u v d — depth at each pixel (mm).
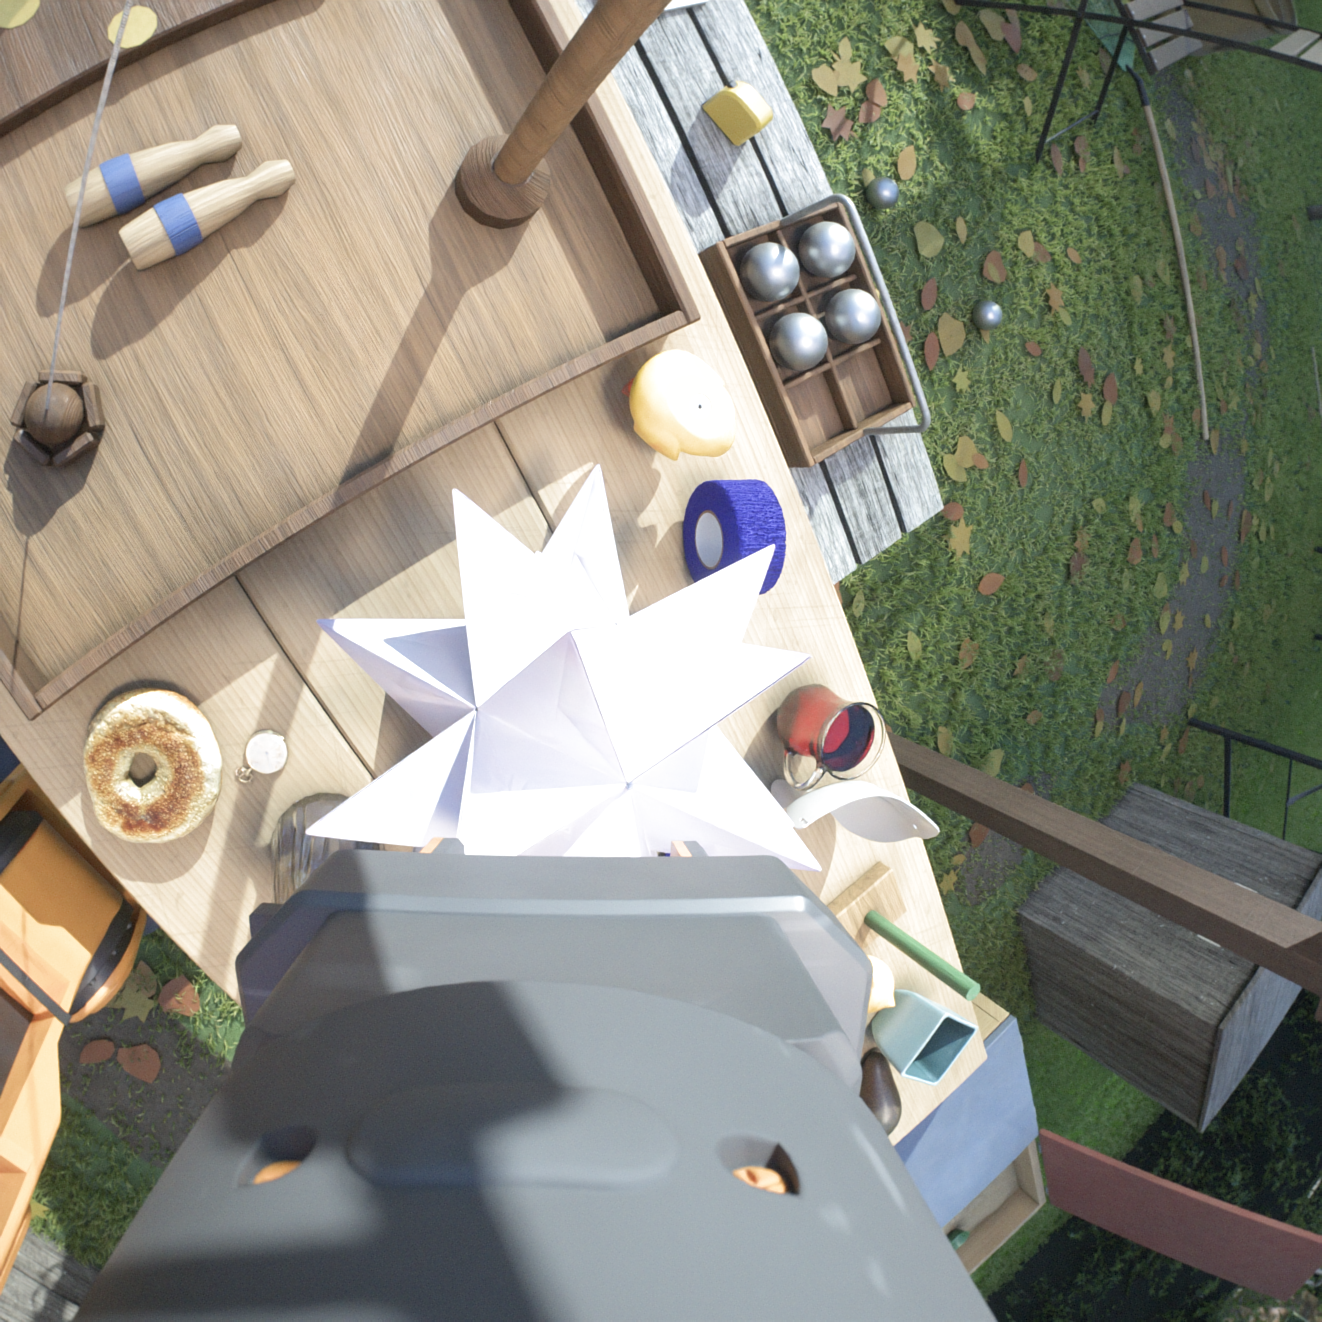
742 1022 67
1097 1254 3377
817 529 992
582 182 440
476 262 425
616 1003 63
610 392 505
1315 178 2452
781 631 619
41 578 349
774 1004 95
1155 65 1138
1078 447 1875
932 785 1445
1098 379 1856
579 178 439
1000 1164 1487
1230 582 2519
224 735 438
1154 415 2002
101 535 362
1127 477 2002
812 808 541
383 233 395
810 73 1268
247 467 395
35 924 436
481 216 408
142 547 376
